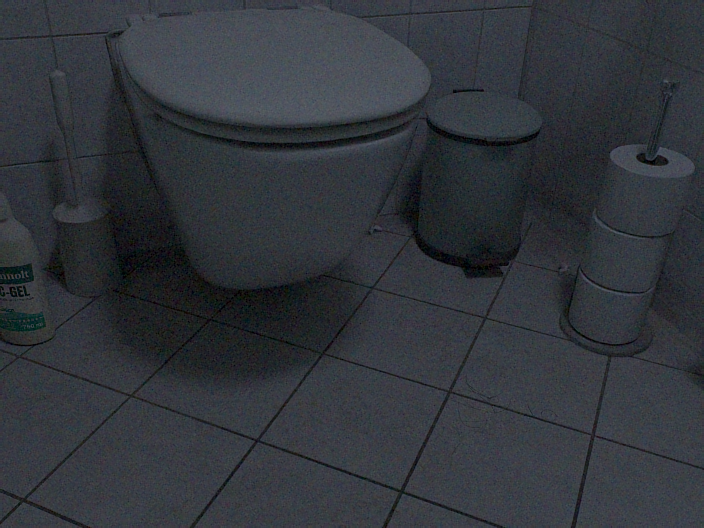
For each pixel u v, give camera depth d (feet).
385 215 5.051
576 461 3.188
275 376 3.595
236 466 3.106
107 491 2.969
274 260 3.184
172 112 2.690
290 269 3.327
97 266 4.032
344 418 3.364
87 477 3.026
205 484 3.014
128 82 3.208
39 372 3.566
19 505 2.903
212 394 3.472
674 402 3.531
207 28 3.309
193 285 4.246
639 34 3.883
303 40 3.192
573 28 4.359
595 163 4.379
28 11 3.637
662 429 3.373
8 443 3.172
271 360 3.698
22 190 4.069
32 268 3.529
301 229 2.970
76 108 3.954
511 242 4.517
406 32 4.437
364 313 4.067
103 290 4.119
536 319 4.072
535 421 3.389
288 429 3.294
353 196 2.880
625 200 3.458
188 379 3.557
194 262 3.505
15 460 3.092
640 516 2.950
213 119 2.542
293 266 3.297
